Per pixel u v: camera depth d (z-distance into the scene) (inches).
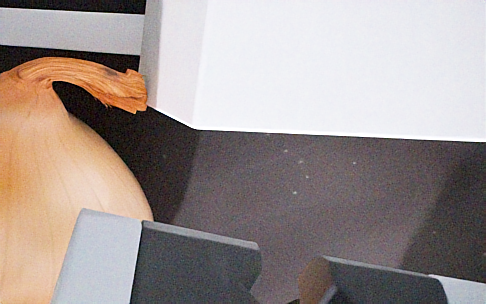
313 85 5.04
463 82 5.34
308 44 4.94
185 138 7.49
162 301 2.16
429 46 5.18
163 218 7.73
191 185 7.61
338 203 7.49
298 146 7.39
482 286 2.61
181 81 5.16
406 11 5.06
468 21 5.21
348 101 5.14
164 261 2.31
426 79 5.25
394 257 7.56
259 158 7.46
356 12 4.97
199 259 2.36
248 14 4.78
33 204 5.12
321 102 5.09
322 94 5.07
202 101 4.86
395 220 7.47
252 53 4.86
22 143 5.30
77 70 5.55
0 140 5.23
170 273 2.27
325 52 4.99
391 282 2.49
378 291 2.44
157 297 2.17
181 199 7.66
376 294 2.42
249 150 7.45
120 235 2.36
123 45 6.37
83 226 2.35
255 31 4.82
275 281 7.77
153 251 2.33
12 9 6.68
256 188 7.54
